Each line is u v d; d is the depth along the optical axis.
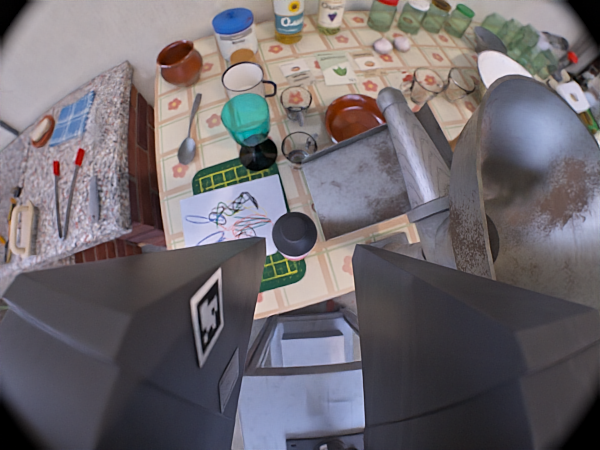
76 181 0.451
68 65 0.426
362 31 0.559
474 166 0.091
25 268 0.412
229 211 0.454
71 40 0.362
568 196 0.136
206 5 0.474
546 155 0.142
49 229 0.428
